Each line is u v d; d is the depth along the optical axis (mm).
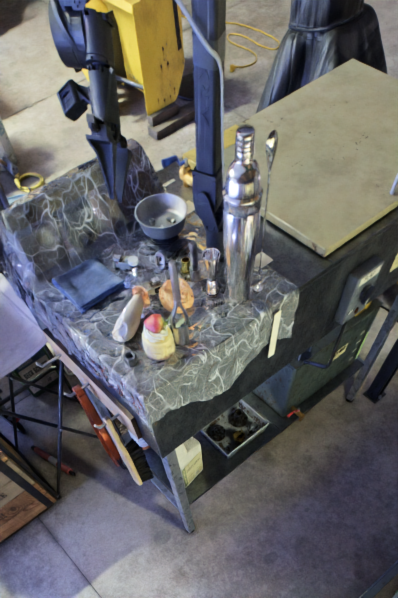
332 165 801
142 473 1075
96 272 740
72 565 1528
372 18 1358
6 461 1209
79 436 1731
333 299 844
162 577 1496
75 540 1563
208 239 706
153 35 2132
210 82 505
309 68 1436
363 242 752
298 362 1186
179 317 683
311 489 1595
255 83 2638
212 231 679
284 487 1603
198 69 498
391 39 2756
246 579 1479
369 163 798
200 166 601
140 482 1103
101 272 738
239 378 822
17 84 2764
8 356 1066
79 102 568
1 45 2965
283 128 852
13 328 1102
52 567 1528
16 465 1269
